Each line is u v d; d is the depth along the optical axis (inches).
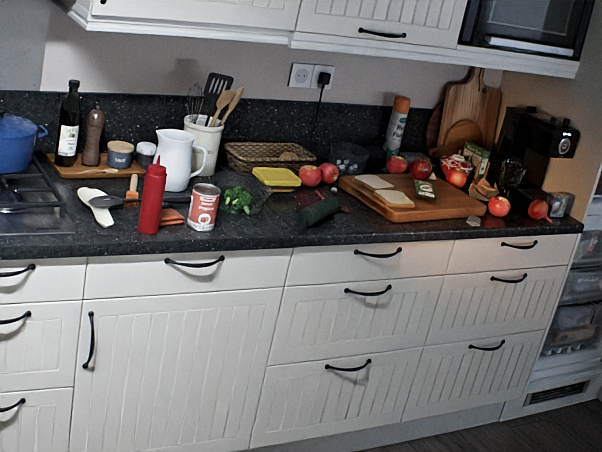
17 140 93.05
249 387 107.37
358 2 102.91
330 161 126.97
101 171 105.70
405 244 110.11
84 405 96.53
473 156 132.14
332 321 109.59
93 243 88.03
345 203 112.74
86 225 91.39
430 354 121.19
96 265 90.12
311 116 123.88
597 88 122.69
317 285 105.93
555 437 139.51
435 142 135.47
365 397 118.36
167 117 113.18
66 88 105.40
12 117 96.27
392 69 128.08
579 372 144.86
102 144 110.25
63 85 105.05
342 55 122.92
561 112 128.77
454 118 134.32
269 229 100.28
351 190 115.53
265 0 96.99
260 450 117.02
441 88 134.02
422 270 113.50
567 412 147.52
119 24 90.95
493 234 116.17
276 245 99.37
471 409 136.14
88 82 106.51
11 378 90.46
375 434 127.17
